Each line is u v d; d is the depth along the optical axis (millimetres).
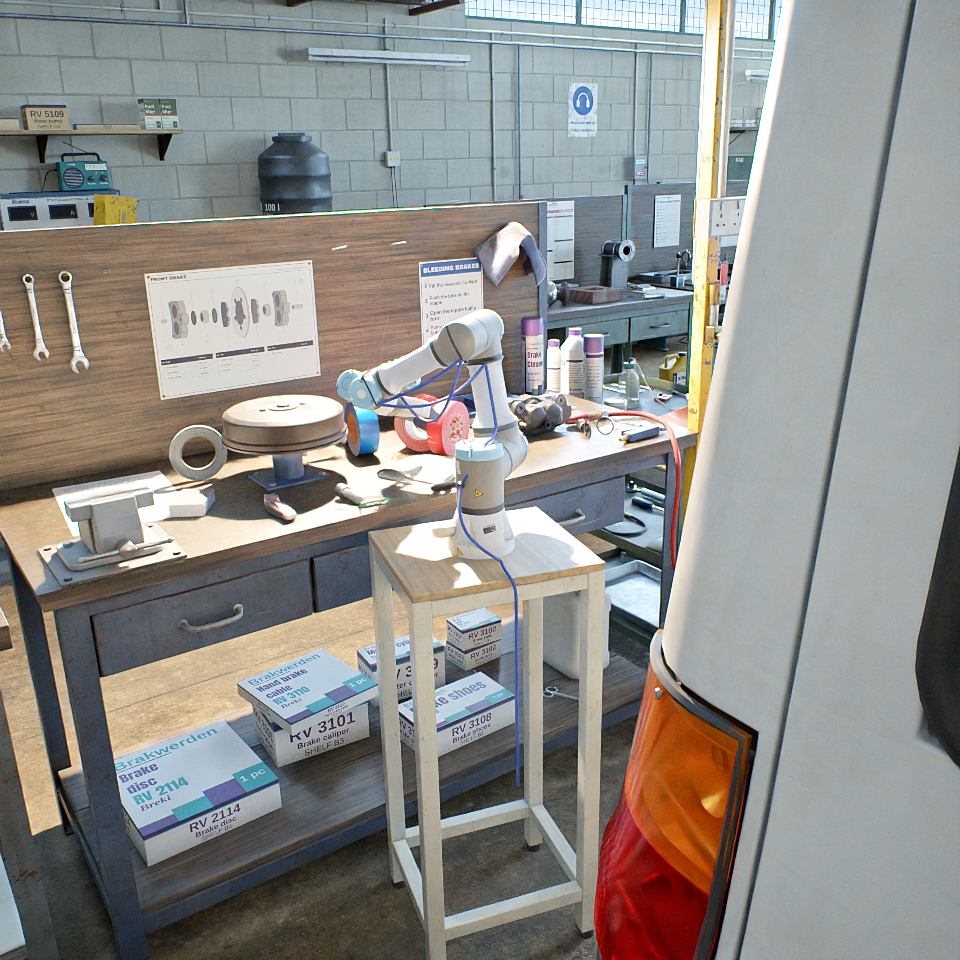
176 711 2877
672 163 8135
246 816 2132
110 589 1654
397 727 2017
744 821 567
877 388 471
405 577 1681
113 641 1705
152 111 5425
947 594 444
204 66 5760
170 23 5551
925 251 445
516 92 7067
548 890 1951
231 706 2897
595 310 4636
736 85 8332
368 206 6619
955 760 449
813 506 510
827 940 521
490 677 2719
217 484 2112
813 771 521
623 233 5430
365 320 2506
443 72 6683
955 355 438
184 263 2198
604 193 7793
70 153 5360
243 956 1974
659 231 5648
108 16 5393
